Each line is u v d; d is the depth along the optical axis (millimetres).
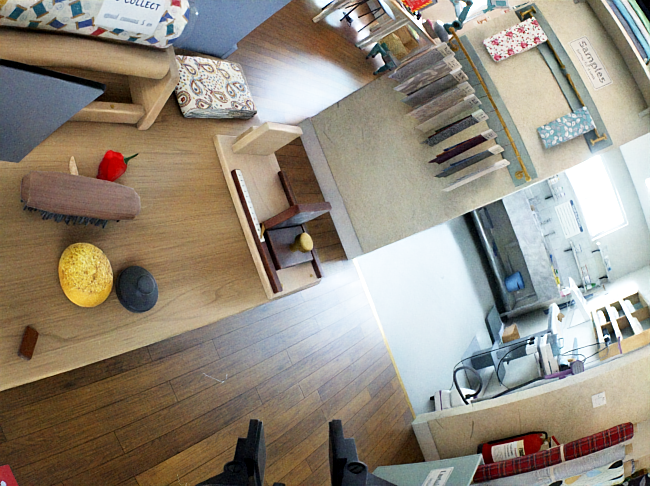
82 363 379
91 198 421
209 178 661
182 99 640
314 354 1951
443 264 3938
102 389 1056
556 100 1804
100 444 962
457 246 4565
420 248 3578
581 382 1860
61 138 444
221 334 1550
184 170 620
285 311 1904
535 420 2010
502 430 2120
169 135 616
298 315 1967
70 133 458
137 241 505
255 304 645
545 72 1808
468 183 2115
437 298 3496
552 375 2256
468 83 1820
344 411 1958
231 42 838
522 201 4774
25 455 737
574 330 3774
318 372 1922
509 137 1808
